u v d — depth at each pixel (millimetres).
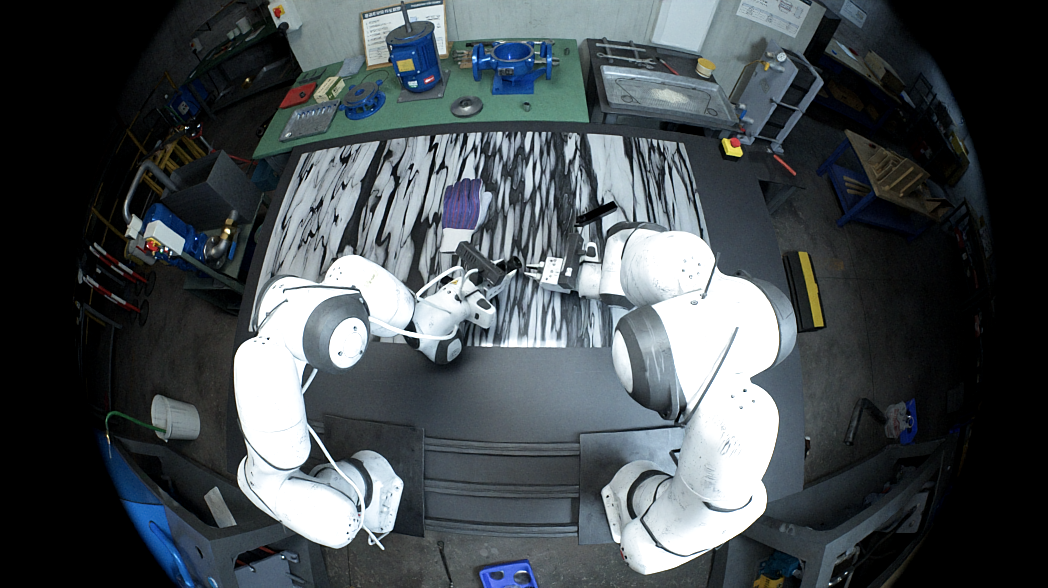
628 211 1036
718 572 1207
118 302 1438
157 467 1282
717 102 1294
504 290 948
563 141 1129
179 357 1635
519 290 948
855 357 1692
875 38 1641
